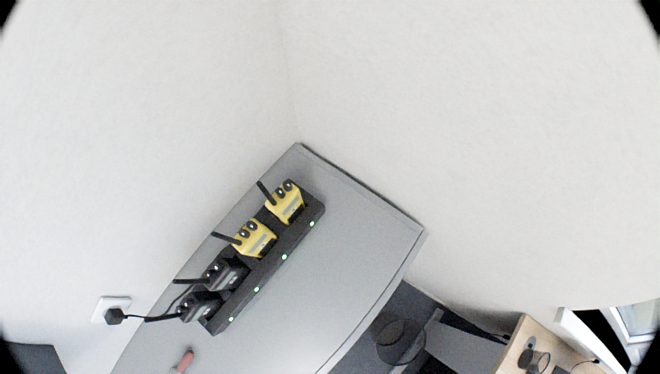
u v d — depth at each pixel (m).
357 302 0.376
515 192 0.215
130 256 0.247
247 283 0.346
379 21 0.176
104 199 0.172
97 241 0.177
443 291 0.829
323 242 0.428
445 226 0.408
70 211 0.126
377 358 0.952
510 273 0.347
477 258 0.408
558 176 0.148
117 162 0.173
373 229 0.439
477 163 0.235
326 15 0.205
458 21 0.126
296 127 0.497
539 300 0.319
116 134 0.157
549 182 0.163
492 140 0.195
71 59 0.068
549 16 0.063
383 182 0.445
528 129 0.150
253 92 0.314
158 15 0.121
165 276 0.357
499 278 0.398
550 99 0.111
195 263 0.402
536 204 0.197
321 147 0.509
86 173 0.137
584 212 0.134
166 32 0.142
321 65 0.285
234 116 0.312
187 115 0.235
